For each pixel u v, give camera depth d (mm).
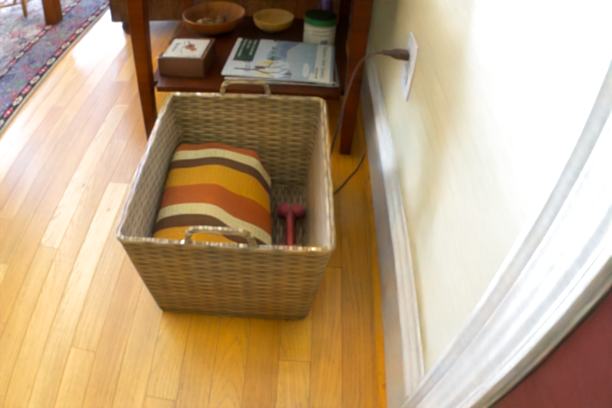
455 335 447
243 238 816
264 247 653
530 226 310
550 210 287
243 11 1295
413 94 781
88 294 843
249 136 998
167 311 831
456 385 430
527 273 317
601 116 225
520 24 361
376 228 977
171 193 832
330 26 1222
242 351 785
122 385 712
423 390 525
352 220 1028
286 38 1303
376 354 784
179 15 1593
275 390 733
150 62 1043
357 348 799
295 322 835
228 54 1216
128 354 759
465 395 407
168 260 685
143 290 863
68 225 969
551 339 282
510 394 332
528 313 307
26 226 955
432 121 658
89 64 1513
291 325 830
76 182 1072
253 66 1131
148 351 768
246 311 810
